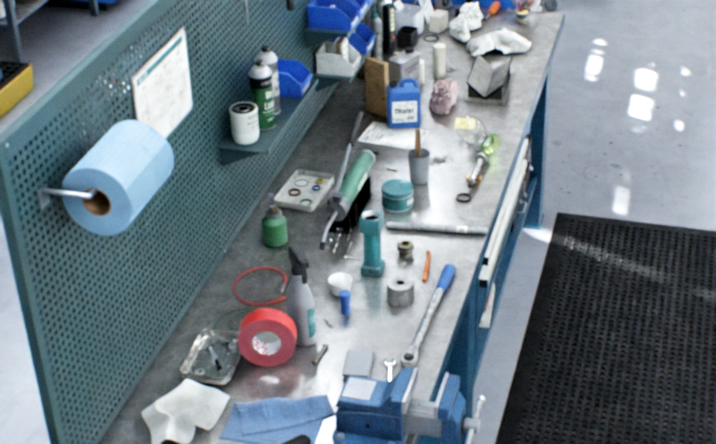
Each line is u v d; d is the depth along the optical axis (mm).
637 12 7274
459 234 3568
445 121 4179
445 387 2753
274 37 3896
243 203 3618
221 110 3414
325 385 3003
